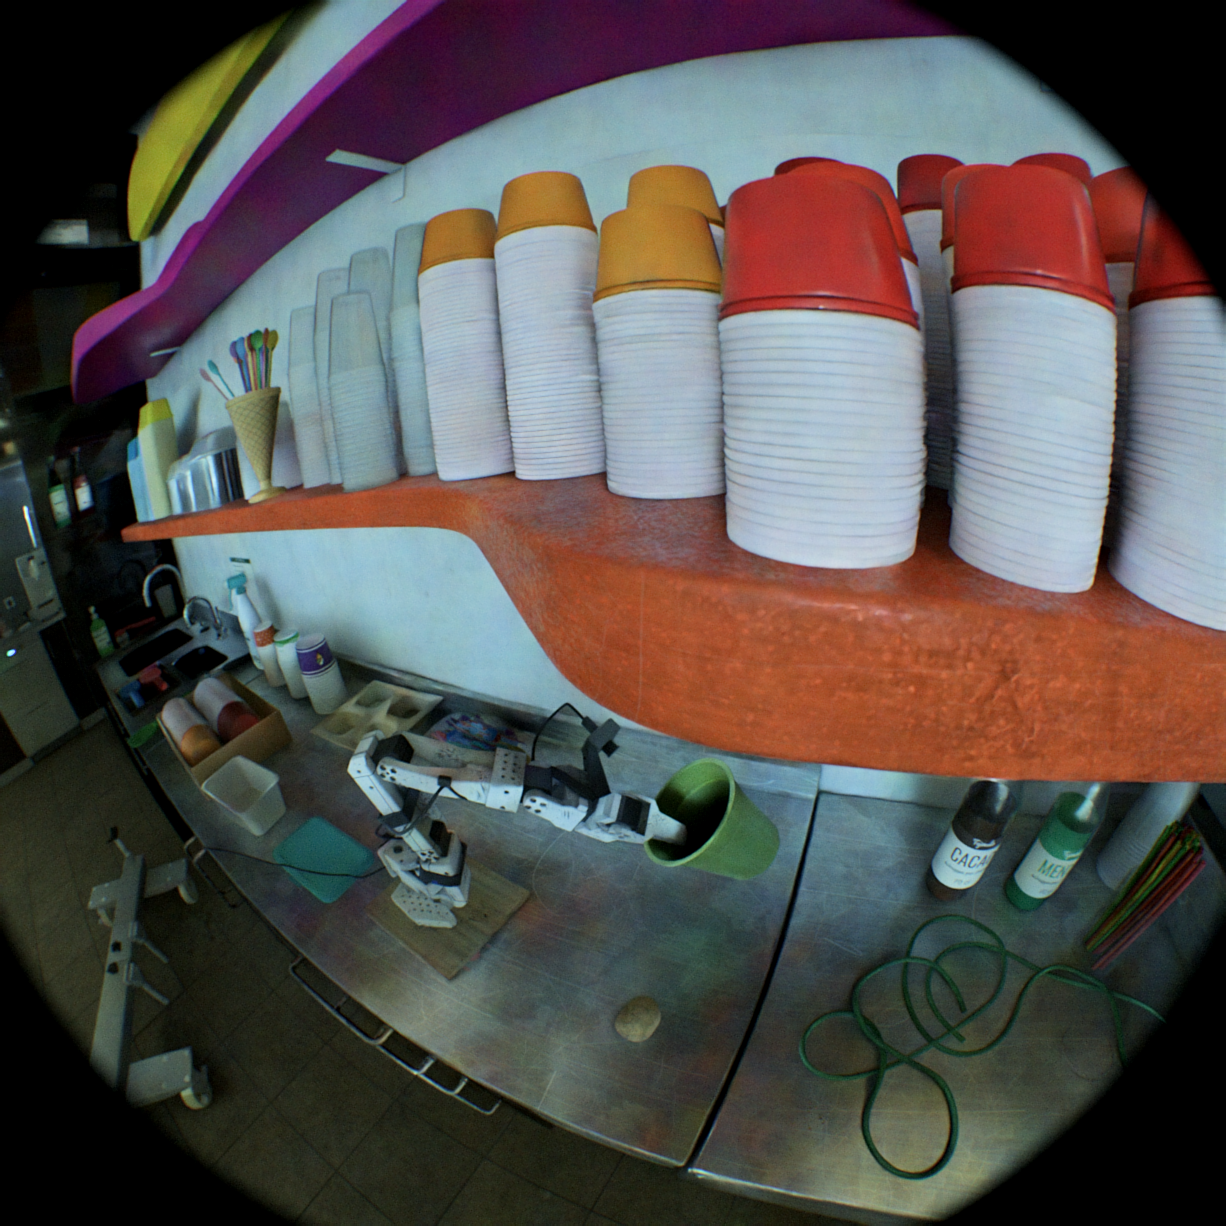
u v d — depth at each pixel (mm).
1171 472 115
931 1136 206
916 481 192
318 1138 642
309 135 348
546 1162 686
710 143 382
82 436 1111
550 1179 640
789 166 278
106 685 1087
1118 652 129
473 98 375
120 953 839
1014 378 141
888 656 177
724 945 475
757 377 185
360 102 318
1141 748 134
